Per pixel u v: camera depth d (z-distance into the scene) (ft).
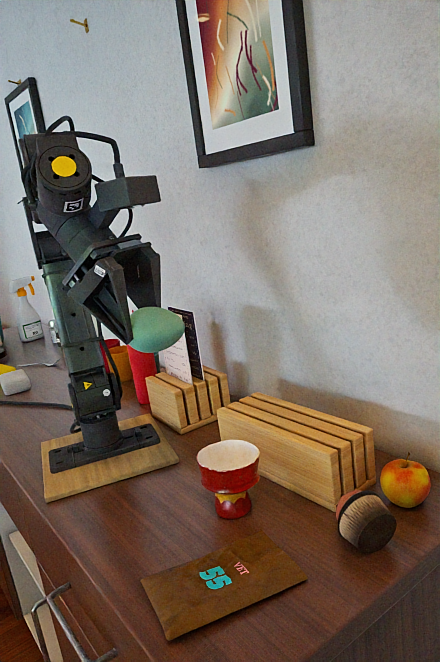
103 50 3.912
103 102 4.125
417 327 2.330
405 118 2.115
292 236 2.815
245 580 1.855
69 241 2.088
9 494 3.424
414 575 1.869
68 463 2.840
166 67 3.331
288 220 2.808
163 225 3.878
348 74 2.274
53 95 4.868
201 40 2.915
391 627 1.898
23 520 3.228
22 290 5.996
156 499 2.496
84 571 2.079
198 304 3.773
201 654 1.621
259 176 2.900
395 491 2.114
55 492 2.626
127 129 3.933
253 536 2.117
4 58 5.658
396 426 2.578
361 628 1.713
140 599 1.881
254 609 1.764
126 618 1.804
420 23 1.967
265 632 1.667
